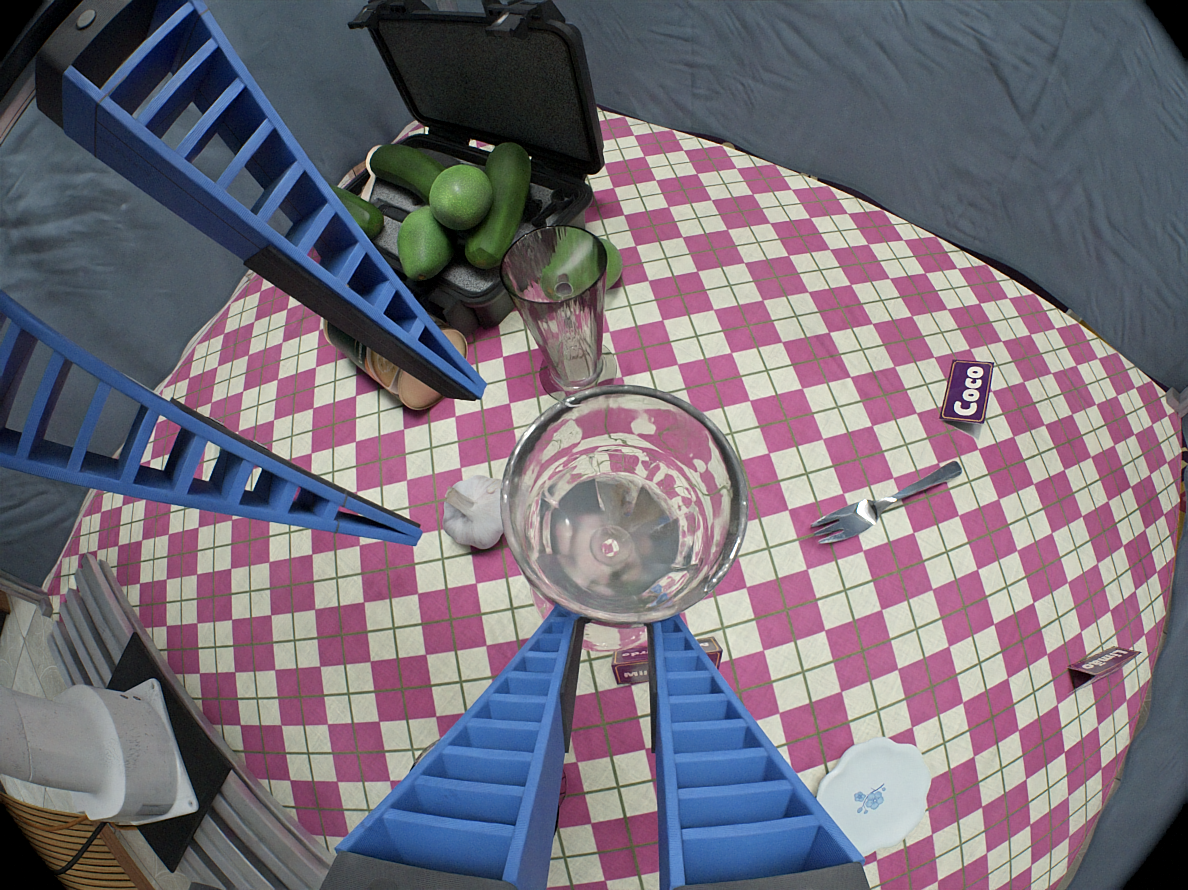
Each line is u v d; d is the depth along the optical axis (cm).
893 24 37.6
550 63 41.3
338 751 37.2
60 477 5.7
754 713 36.4
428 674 39.9
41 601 42.8
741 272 53.7
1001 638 35.5
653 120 65.9
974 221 49.7
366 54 58.5
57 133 28.6
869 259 53.3
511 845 6.9
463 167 43.3
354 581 43.7
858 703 35.5
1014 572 37.7
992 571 38.1
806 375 48.0
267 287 61.0
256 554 45.5
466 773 9.4
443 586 43.0
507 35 35.2
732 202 58.3
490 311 50.9
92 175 35.7
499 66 44.9
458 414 49.7
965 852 27.8
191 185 6.9
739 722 10.1
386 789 35.7
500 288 48.1
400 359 11.8
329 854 32.6
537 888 7.5
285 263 8.7
